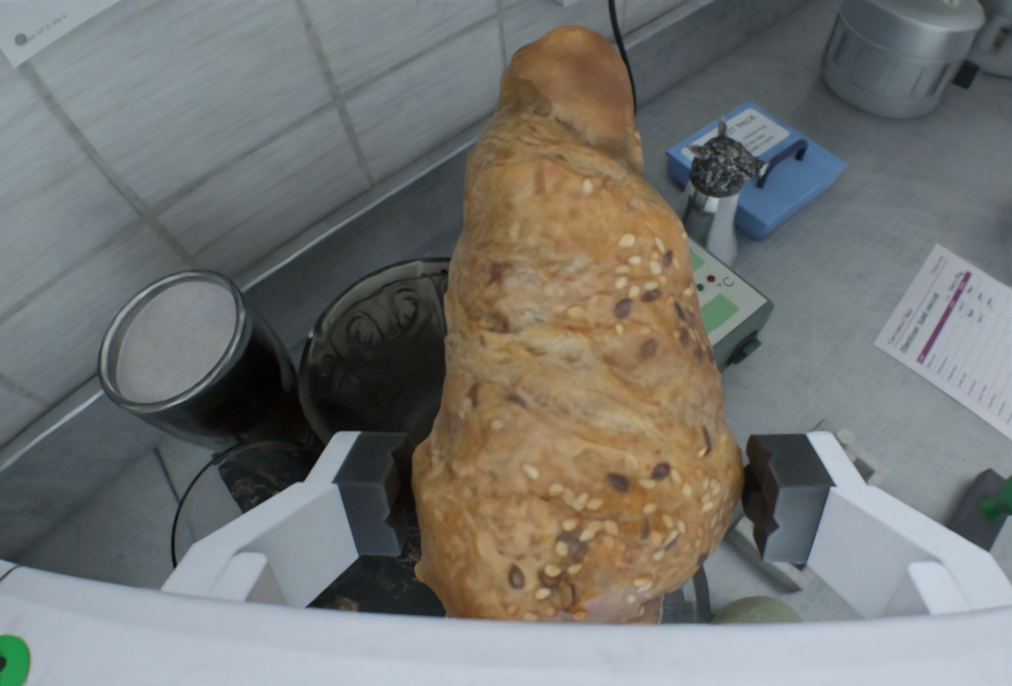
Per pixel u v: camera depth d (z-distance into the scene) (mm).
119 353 284
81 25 241
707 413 91
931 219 495
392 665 52
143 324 290
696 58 611
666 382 86
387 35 369
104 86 269
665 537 84
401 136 437
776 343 443
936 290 455
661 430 83
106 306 353
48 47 236
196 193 350
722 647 52
